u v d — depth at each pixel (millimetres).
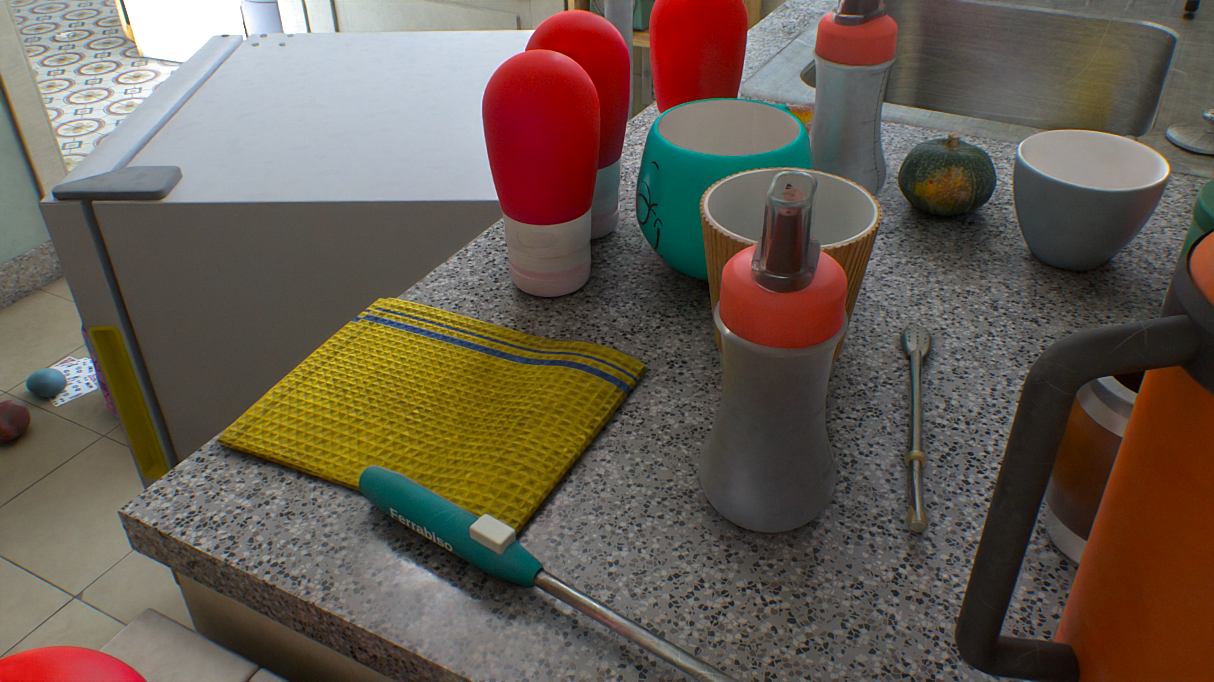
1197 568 316
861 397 625
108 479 1915
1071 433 481
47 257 2473
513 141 646
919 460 569
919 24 1299
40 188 2403
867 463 576
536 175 657
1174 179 856
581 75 651
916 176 793
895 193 845
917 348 651
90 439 2011
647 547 527
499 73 649
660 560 520
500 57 1257
